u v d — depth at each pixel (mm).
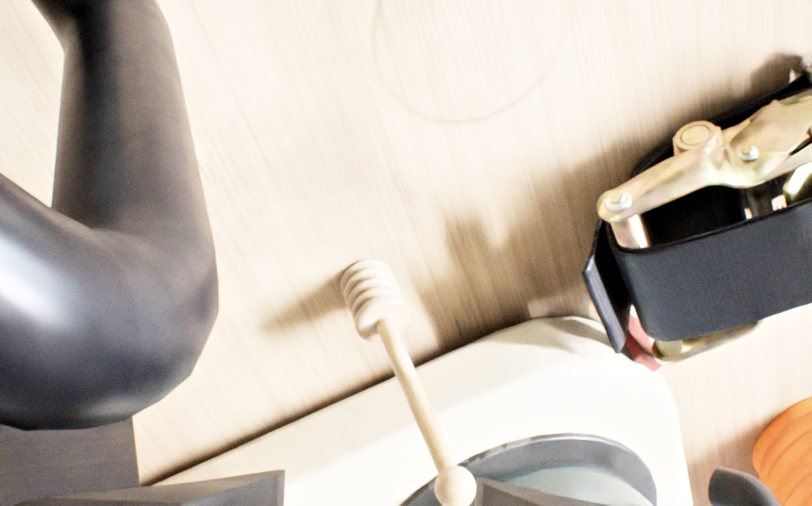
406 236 373
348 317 388
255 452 394
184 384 382
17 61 292
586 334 404
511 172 371
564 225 394
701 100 378
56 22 209
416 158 354
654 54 359
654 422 419
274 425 409
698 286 358
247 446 398
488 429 389
